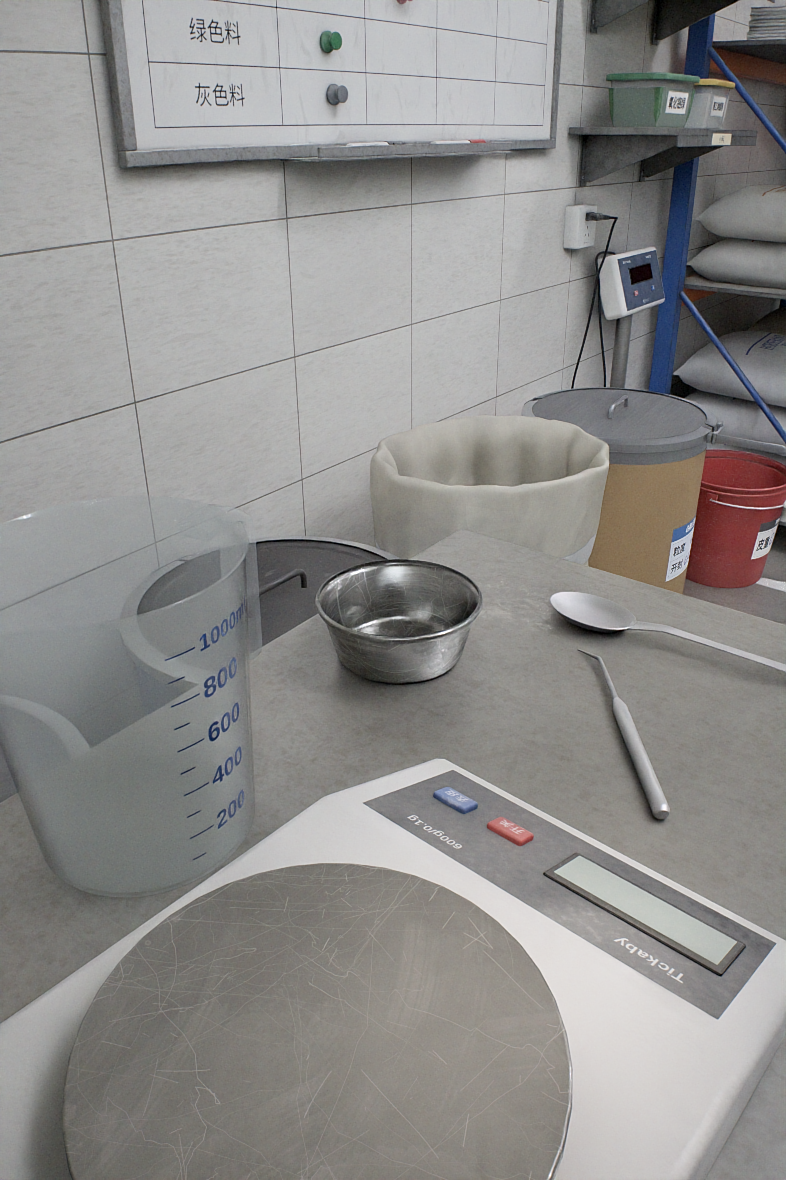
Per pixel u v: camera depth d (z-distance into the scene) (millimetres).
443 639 488
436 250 1522
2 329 942
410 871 311
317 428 1408
